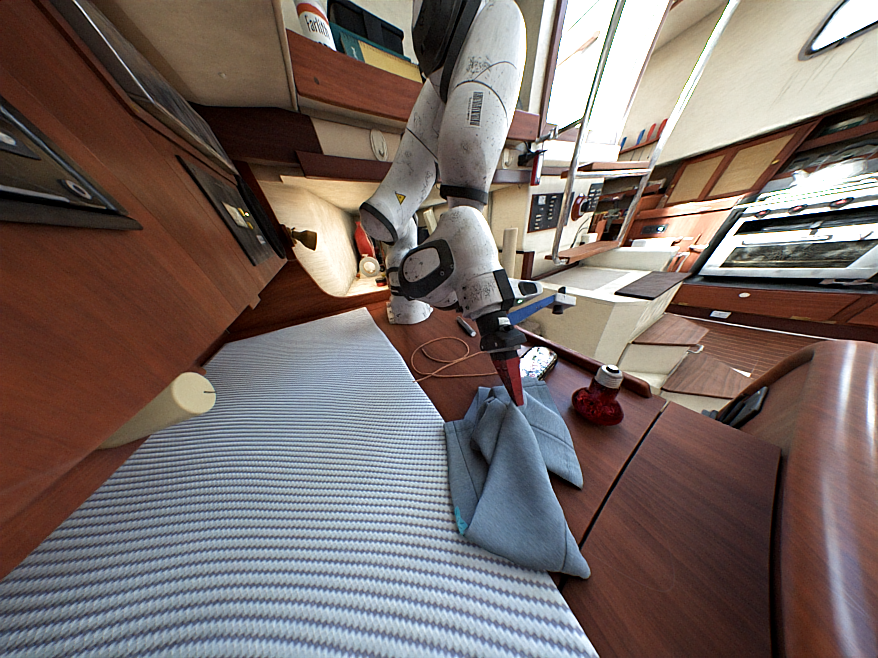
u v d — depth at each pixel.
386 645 0.175
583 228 1.535
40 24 0.205
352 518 0.237
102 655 0.204
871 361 0.320
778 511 0.235
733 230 1.612
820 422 0.251
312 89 0.500
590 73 1.359
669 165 2.186
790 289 1.541
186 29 0.346
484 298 0.266
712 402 0.994
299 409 0.388
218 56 0.385
